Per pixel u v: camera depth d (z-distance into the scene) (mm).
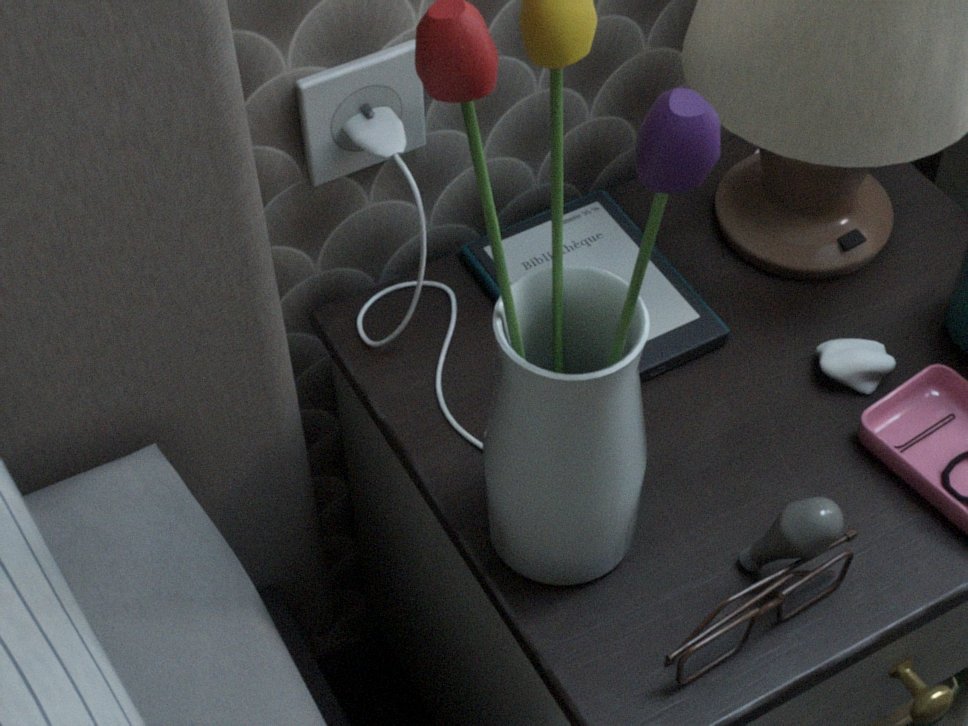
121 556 836
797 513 808
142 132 760
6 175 735
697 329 967
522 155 1029
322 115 898
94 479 877
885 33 824
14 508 762
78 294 815
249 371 933
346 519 1235
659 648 830
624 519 822
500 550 857
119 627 806
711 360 968
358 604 1342
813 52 841
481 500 898
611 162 1084
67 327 828
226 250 849
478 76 608
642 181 606
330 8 854
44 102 717
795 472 908
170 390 908
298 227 966
